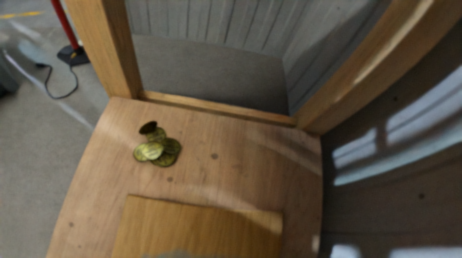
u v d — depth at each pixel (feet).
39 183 1.834
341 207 1.059
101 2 0.773
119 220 1.046
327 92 1.152
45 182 1.849
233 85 2.691
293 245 0.955
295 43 2.527
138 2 2.657
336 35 1.532
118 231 0.957
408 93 0.711
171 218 1.016
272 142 1.367
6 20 3.986
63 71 2.779
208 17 2.694
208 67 2.868
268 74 2.848
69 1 0.776
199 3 2.517
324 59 1.750
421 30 0.439
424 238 0.365
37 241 1.466
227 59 2.986
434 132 0.508
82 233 0.977
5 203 1.638
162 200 1.084
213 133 1.398
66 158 2.029
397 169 0.690
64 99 2.482
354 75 0.882
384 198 0.724
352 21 1.266
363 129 1.059
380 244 0.599
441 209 0.343
